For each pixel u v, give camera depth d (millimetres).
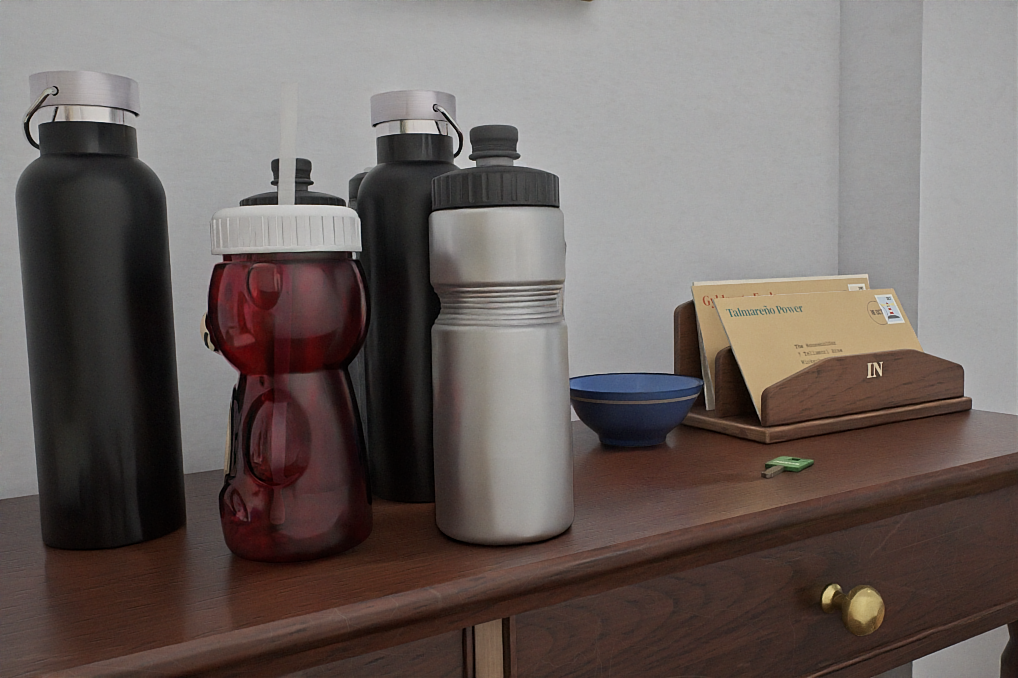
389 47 694
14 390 580
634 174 824
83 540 447
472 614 403
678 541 453
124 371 447
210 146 631
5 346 575
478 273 423
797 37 919
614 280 821
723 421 695
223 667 342
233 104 637
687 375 750
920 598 603
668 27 833
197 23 621
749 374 686
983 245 941
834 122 956
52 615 364
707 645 504
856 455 613
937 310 908
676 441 676
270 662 356
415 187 503
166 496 469
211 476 603
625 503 508
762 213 911
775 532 496
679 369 746
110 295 441
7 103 567
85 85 439
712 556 477
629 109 816
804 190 940
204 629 346
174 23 614
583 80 788
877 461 593
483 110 740
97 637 341
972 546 630
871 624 526
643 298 839
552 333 436
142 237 452
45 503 453
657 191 839
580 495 528
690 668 499
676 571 466
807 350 726
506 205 426
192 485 579
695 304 739
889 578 584
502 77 747
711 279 881
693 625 498
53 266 435
